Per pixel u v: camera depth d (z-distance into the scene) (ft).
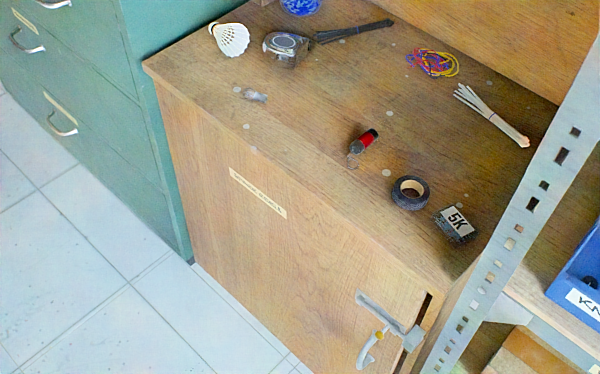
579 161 1.789
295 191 3.253
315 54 3.728
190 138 3.893
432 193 3.064
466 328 2.811
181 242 5.430
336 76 3.606
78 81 4.785
